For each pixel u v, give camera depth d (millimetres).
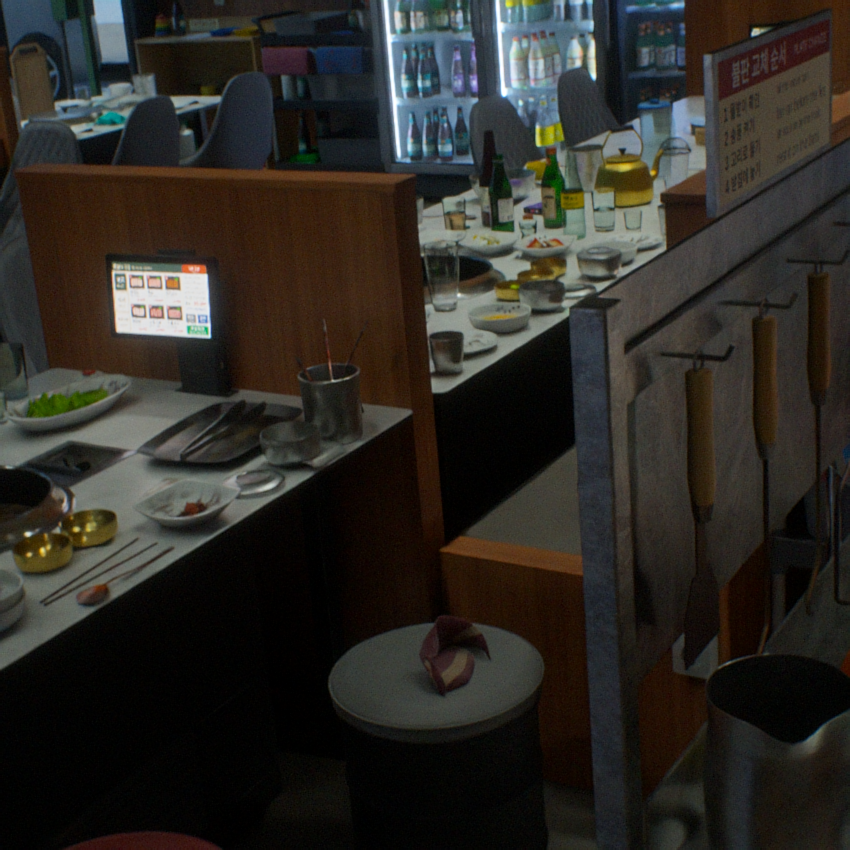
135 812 2600
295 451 2596
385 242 2776
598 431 1126
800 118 1465
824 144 1537
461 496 3436
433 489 2967
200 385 3042
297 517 3103
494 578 2899
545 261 3737
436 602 3024
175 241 3028
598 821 1246
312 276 2885
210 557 2687
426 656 2445
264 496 2517
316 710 3254
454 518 3420
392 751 2398
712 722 1215
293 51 8439
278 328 2968
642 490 1236
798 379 1555
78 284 3201
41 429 2885
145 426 2899
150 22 9467
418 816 2420
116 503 2543
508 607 2905
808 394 1589
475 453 3471
